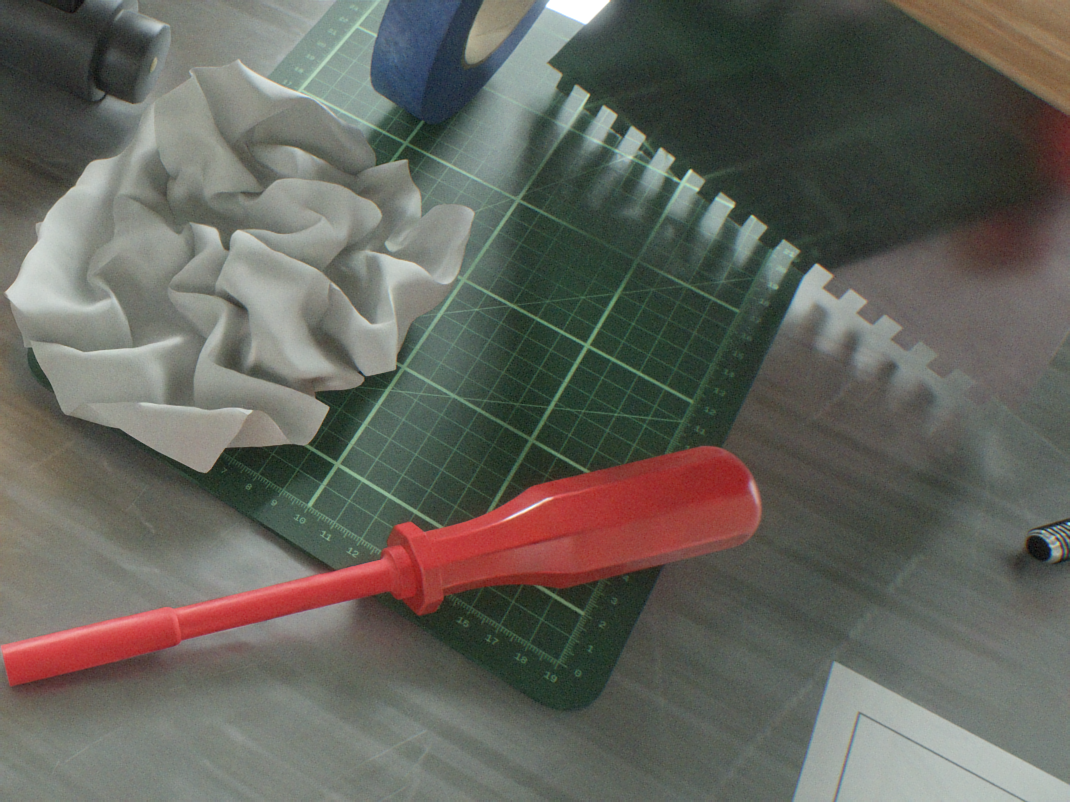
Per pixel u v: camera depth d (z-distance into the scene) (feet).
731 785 1.173
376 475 1.337
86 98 1.602
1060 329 1.288
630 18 1.521
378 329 1.321
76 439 1.362
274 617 1.209
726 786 1.172
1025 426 1.402
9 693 1.204
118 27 1.535
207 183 1.456
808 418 1.401
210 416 1.276
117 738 1.183
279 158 1.439
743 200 1.520
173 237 1.399
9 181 1.567
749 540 1.315
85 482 1.333
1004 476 1.365
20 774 1.162
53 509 1.315
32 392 1.395
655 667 1.235
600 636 1.242
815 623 1.265
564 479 1.243
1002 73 1.178
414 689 1.216
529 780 1.171
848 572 1.297
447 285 1.390
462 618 1.249
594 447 1.363
